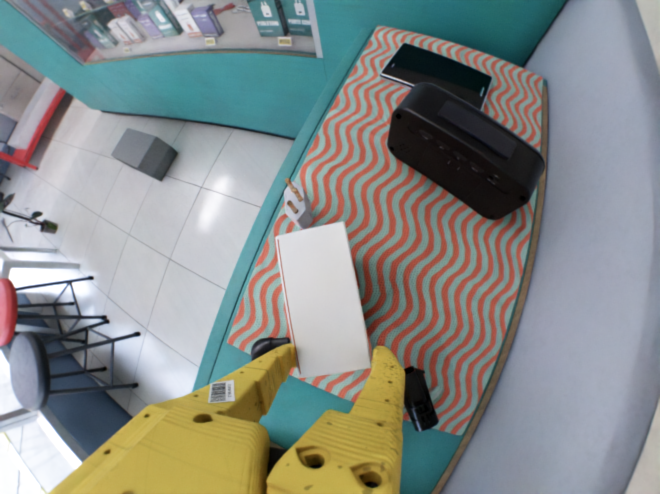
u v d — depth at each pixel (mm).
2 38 586
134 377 978
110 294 1071
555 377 127
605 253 118
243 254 238
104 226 1154
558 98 206
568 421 101
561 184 185
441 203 218
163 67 684
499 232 207
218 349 225
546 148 214
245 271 235
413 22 338
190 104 928
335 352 103
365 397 65
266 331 218
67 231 1213
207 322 974
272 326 218
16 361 527
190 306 995
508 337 191
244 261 237
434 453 181
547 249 188
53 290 1154
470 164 163
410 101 160
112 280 1083
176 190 1109
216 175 1088
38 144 1523
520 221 205
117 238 1121
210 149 1123
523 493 101
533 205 206
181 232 1062
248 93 749
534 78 226
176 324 991
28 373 510
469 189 189
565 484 81
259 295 224
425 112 155
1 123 1389
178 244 1054
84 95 1079
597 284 119
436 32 339
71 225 1214
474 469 156
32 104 1294
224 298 233
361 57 260
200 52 588
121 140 1032
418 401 174
